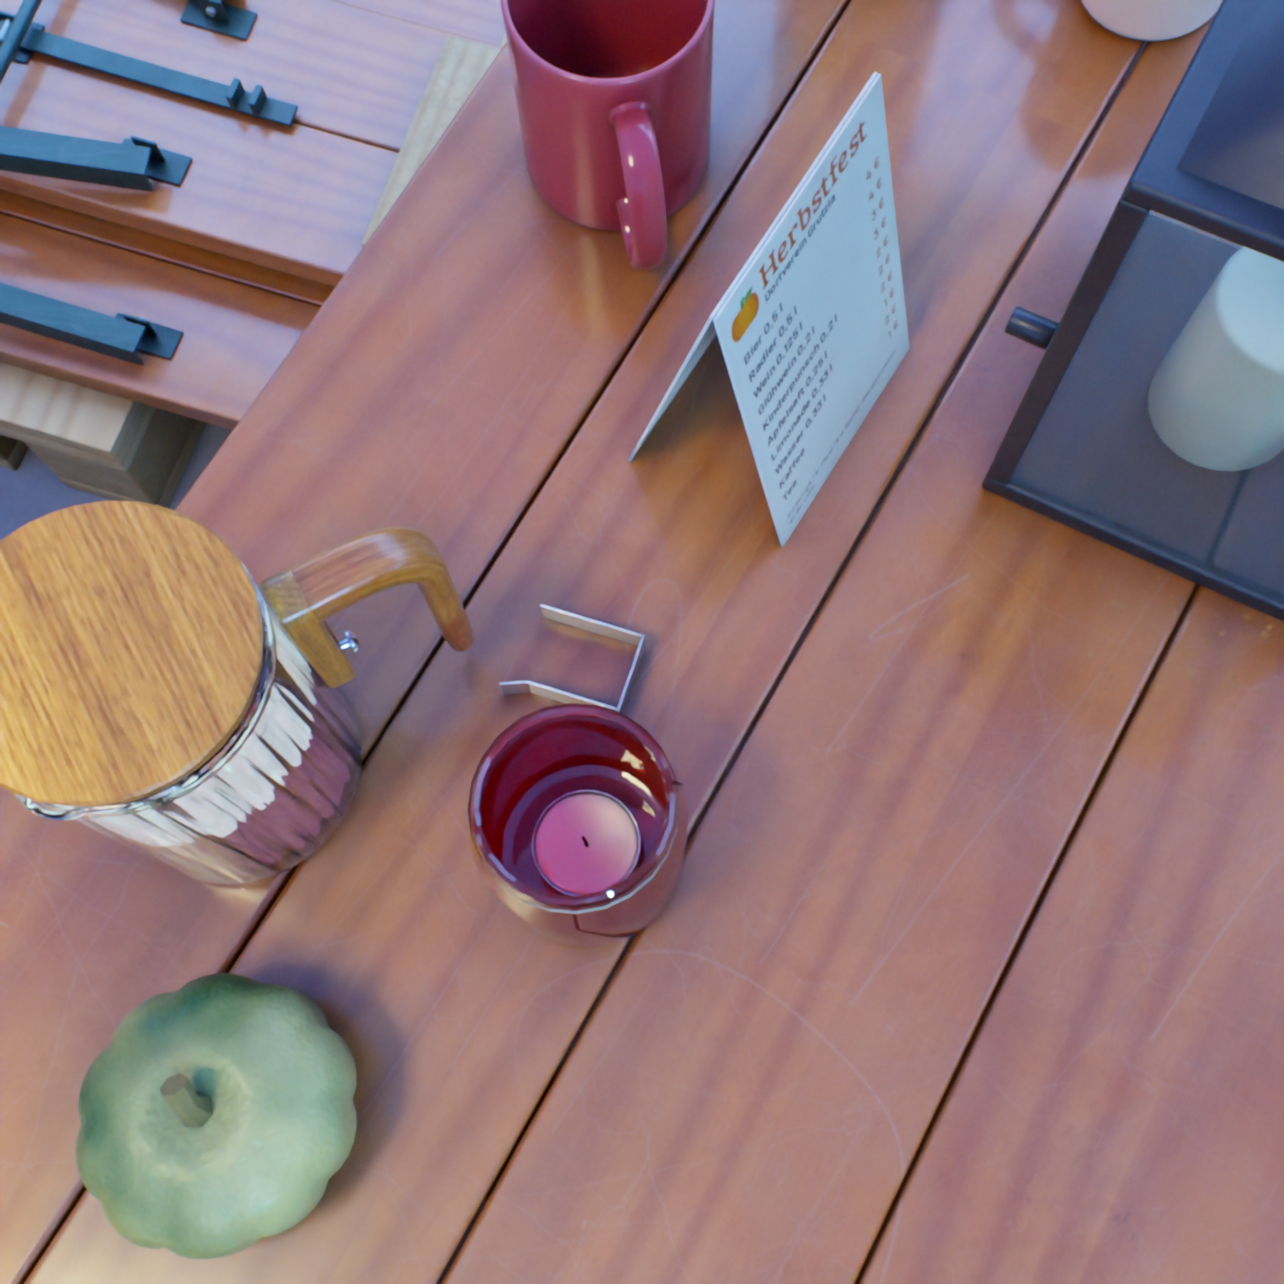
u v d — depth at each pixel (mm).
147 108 1317
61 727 436
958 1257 533
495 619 608
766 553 614
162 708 438
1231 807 579
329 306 653
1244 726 589
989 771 585
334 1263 537
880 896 571
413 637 606
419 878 577
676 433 632
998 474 603
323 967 567
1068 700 593
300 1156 496
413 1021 561
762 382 530
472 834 494
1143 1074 550
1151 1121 546
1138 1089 549
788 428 567
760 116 678
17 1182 547
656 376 640
